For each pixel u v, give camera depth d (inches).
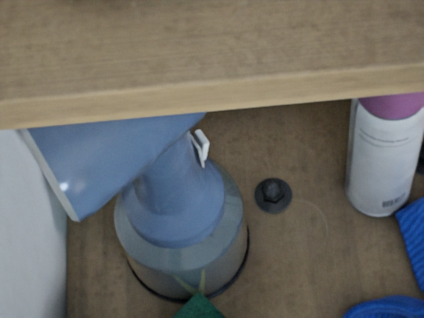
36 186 27.45
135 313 29.62
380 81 14.75
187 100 14.91
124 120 20.04
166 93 14.69
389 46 14.54
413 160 27.58
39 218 27.47
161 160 23.34
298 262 29.89
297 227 30.36
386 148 26.20
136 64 14.75
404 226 29.55
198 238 26.57
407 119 25.02
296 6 14.95
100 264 30.36
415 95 23.97
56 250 29.29
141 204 26.03
